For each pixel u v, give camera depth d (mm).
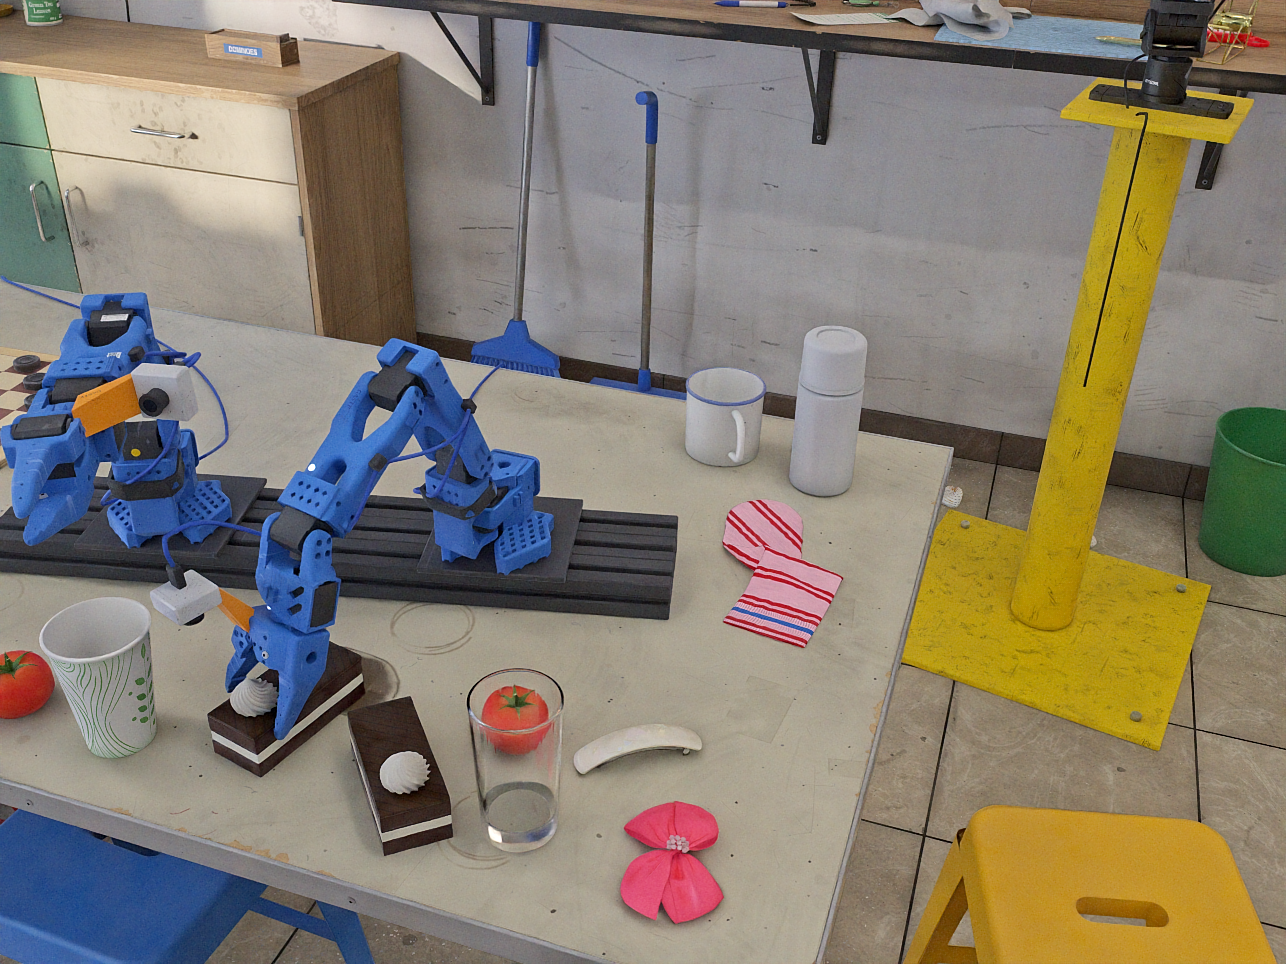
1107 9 2387
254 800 979
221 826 956
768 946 875
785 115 2696
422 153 3017
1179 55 1872
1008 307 2742
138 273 2912
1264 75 2052
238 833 951
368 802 971
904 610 1205
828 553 1284
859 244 2781
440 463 1103
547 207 2980
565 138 2881
